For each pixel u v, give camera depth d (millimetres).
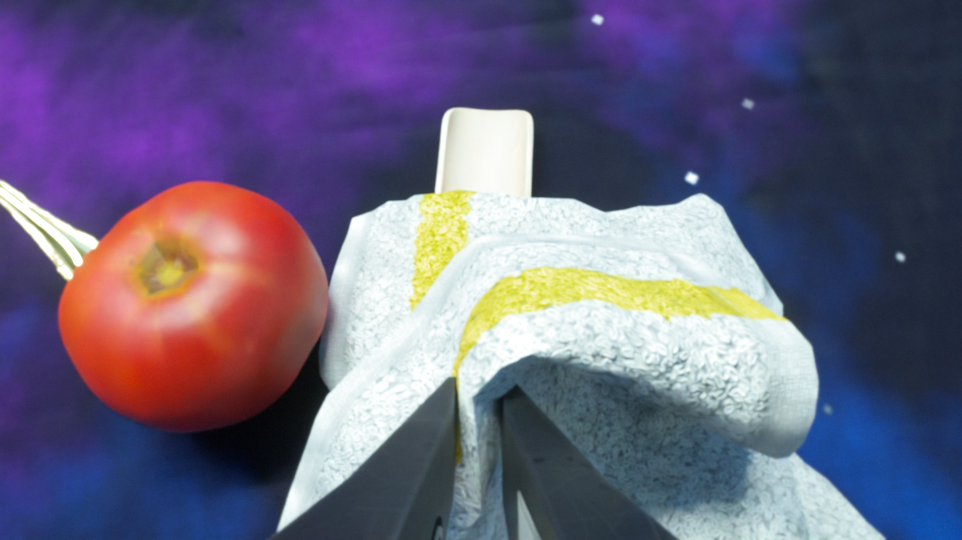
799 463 180
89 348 153
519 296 115
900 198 227
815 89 244
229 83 248
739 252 186
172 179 232
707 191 228
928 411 199
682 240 173
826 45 252
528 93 245
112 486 193
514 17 259
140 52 254
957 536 185
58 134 240
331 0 263
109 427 199
